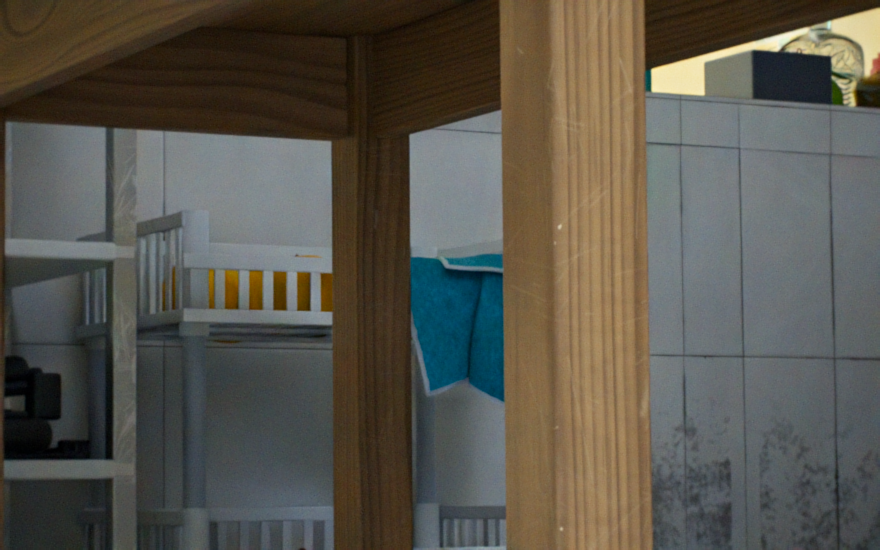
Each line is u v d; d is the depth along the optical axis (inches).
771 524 120.46
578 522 40.78
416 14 72.33
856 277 123.86
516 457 41.84
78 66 62.36
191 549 92.49
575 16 41.48
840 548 122.20
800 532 121.19
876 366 124.01
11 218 102.58
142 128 73.13
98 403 101.50
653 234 118.64
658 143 119.13
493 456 113.83
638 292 41.63
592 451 41.00
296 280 94.97
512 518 41.90
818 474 121.93
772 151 122.13
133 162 90.91
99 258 90.06
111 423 89.99
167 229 94.35
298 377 109.71
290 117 74.84
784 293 121.82
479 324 97.59
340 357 75.72
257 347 108.93
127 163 90.80
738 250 120.78
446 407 112.92
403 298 75.56
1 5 66.97
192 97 73.45
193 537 92.52
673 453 118.23
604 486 41.05
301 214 110.36
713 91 128.17
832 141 123.72
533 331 41.49
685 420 118.68
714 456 119.27
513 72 42.32
